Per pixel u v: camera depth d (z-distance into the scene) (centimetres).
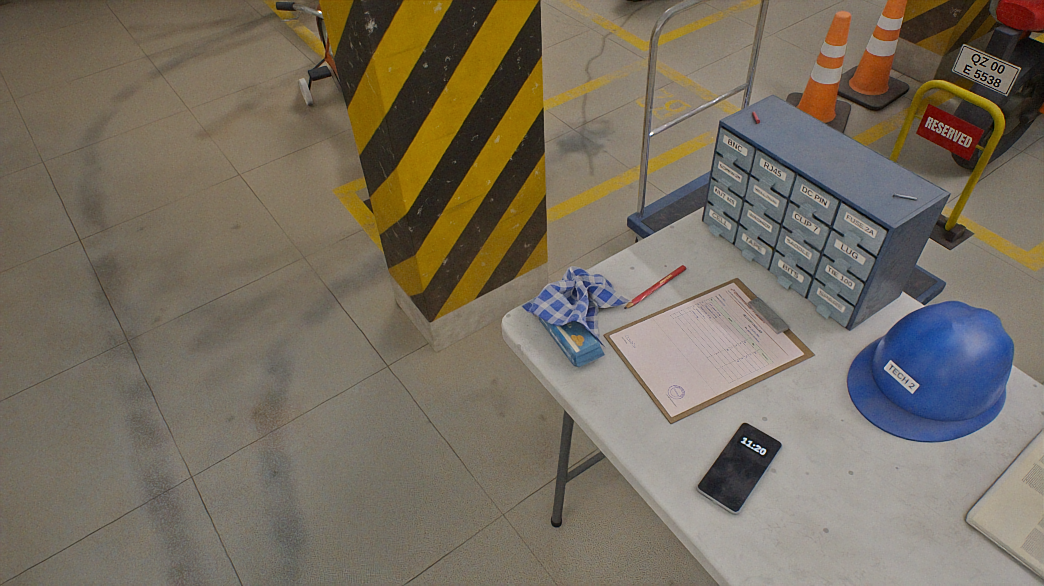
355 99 182.9
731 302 144.3
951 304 124.0
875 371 127.8
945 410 120.1
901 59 331.6
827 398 128.5
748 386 130.6
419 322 234.0
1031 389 128.1
